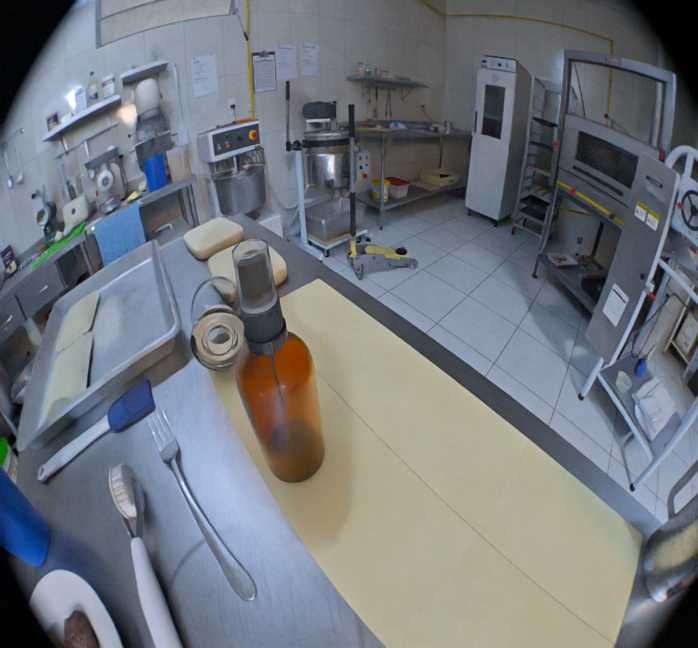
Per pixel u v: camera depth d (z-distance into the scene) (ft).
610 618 0.305
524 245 9.116
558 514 0.558
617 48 3.936
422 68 9.465
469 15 7.794
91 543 0.454
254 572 0.520
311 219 7.459
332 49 6.784
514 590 0.453
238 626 0.424
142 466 0.670
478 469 0.690
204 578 0.488
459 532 0.578
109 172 3.401
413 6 7.472
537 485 0.631
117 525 0.522
